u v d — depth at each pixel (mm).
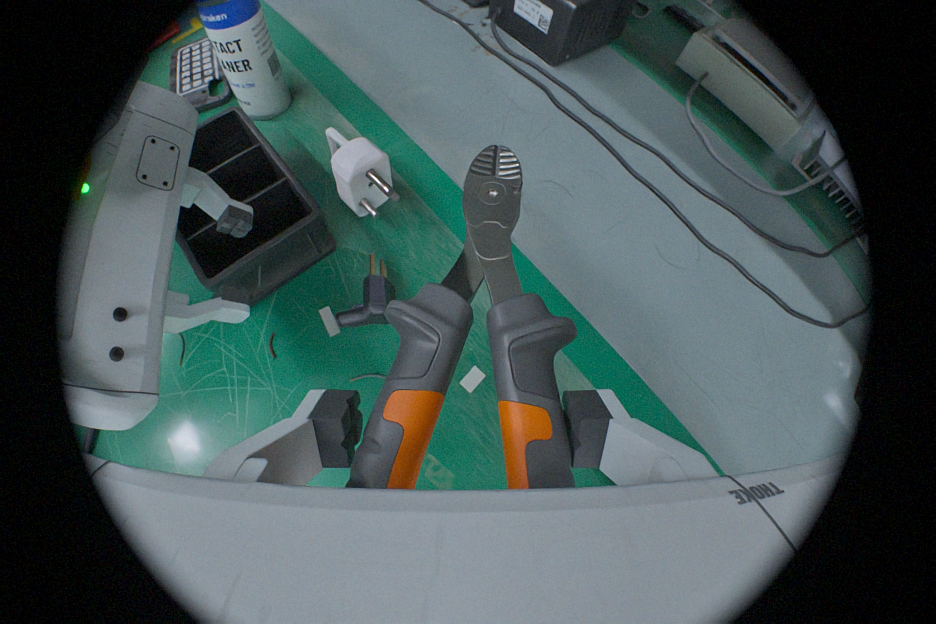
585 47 451
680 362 329
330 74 406
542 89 432
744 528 51
